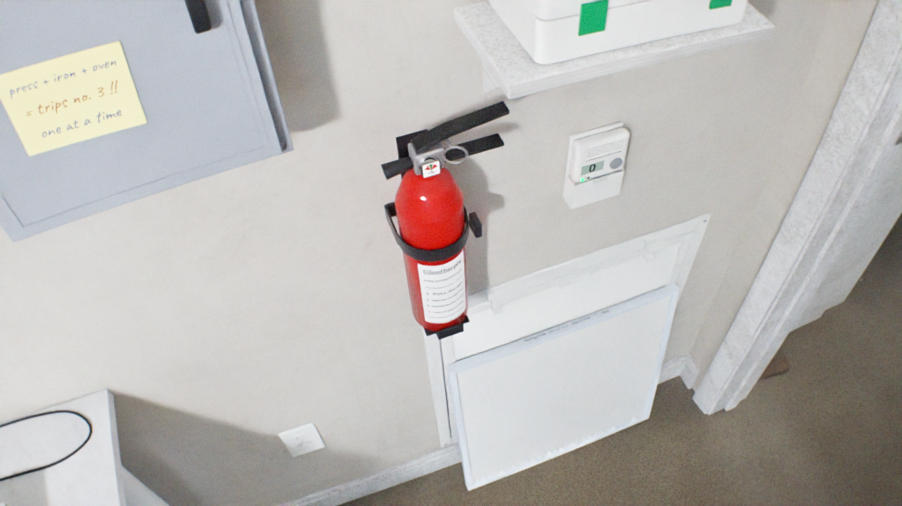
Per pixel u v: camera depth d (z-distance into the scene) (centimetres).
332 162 80.9
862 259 164.0
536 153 93.3
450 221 82.4
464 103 81.7
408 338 116.6
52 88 49.2
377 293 103.8
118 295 83.1
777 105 105.6
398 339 115.7
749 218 130.7
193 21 49.0
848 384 174.8
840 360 179.4
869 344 182.1
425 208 80.2
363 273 98.9
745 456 164.1
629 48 65.6
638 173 105.5
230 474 130.9
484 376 132.2
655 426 170.3
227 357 101.7
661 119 97.5
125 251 78.2
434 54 74.5
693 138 103.9
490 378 133.2
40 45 46.2
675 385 177.1
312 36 67.0
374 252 96.3
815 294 168.1
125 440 108.3
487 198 96.6
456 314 98.4
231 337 98.5
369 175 84.8
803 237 114.8
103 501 85.1
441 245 84.9
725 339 150.3
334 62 70.4
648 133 98.9
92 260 77.1
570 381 147.1
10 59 45.9
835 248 118.9
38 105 49.7
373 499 160.4
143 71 51.9
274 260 89.8
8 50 45.3
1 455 88.6
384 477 156.4
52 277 76.3
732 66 94.2
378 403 130.2
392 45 71.5
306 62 69.1
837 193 104.6
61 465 88.1
